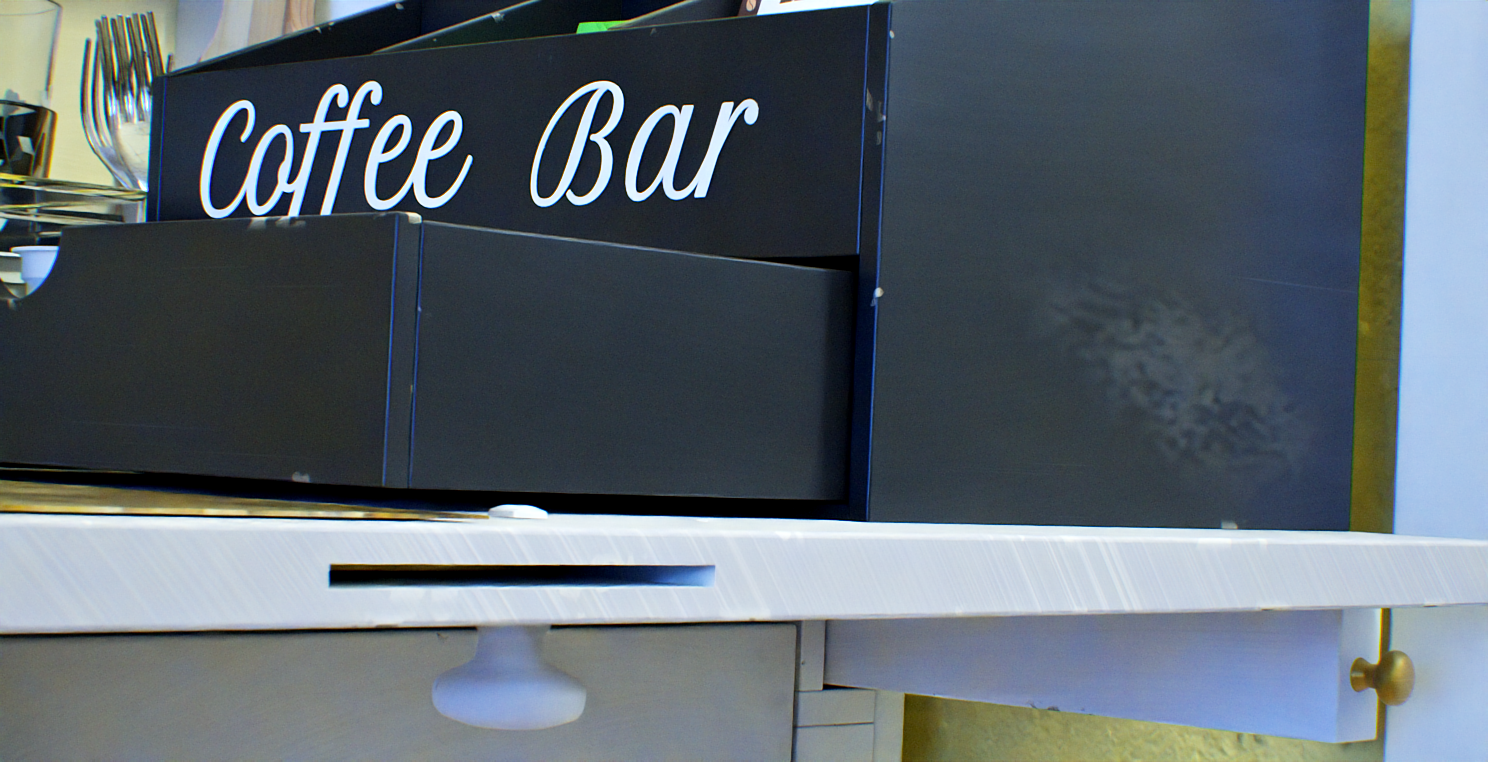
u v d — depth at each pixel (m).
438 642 0.828
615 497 0.732
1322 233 0.818
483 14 0.935
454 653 0.832
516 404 0.598
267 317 0.602
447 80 0.786
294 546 0.471
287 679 0.787
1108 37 0.739
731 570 0.550
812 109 0.690
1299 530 0.813
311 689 0.793
